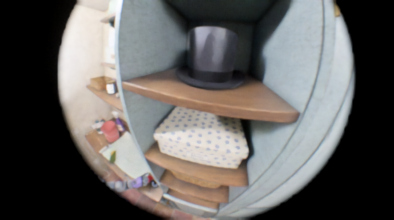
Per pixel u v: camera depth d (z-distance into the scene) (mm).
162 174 382
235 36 248
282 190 145
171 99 165
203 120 371
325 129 88
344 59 64
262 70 334
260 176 167
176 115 383
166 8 314
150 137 313
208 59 237
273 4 239
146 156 262
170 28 374
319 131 91
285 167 119
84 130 593
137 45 230
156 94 171
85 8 490
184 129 308
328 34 74
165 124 318
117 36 166
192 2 316
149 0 224
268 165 157
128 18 179
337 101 76
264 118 135
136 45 226
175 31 418
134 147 720
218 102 154
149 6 233
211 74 245
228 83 259
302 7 118
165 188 397
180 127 316
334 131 85
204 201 381
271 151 169
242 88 238
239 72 359
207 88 209
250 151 282
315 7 87
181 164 263
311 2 93
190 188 332
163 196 409
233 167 257
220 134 299
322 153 98
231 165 255
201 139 272
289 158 113
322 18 79
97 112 804
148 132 303
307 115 105
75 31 468
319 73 94
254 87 254
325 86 81
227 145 253
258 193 158
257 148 240
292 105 147
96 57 773
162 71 357
